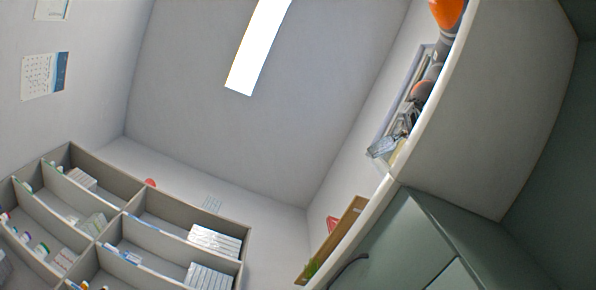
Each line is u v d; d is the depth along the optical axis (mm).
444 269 268
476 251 288
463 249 280
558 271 261
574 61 346
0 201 672
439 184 469
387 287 355
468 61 375
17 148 839
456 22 704
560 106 401
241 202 2306
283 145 2383
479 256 275
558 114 407
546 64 363
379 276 392
